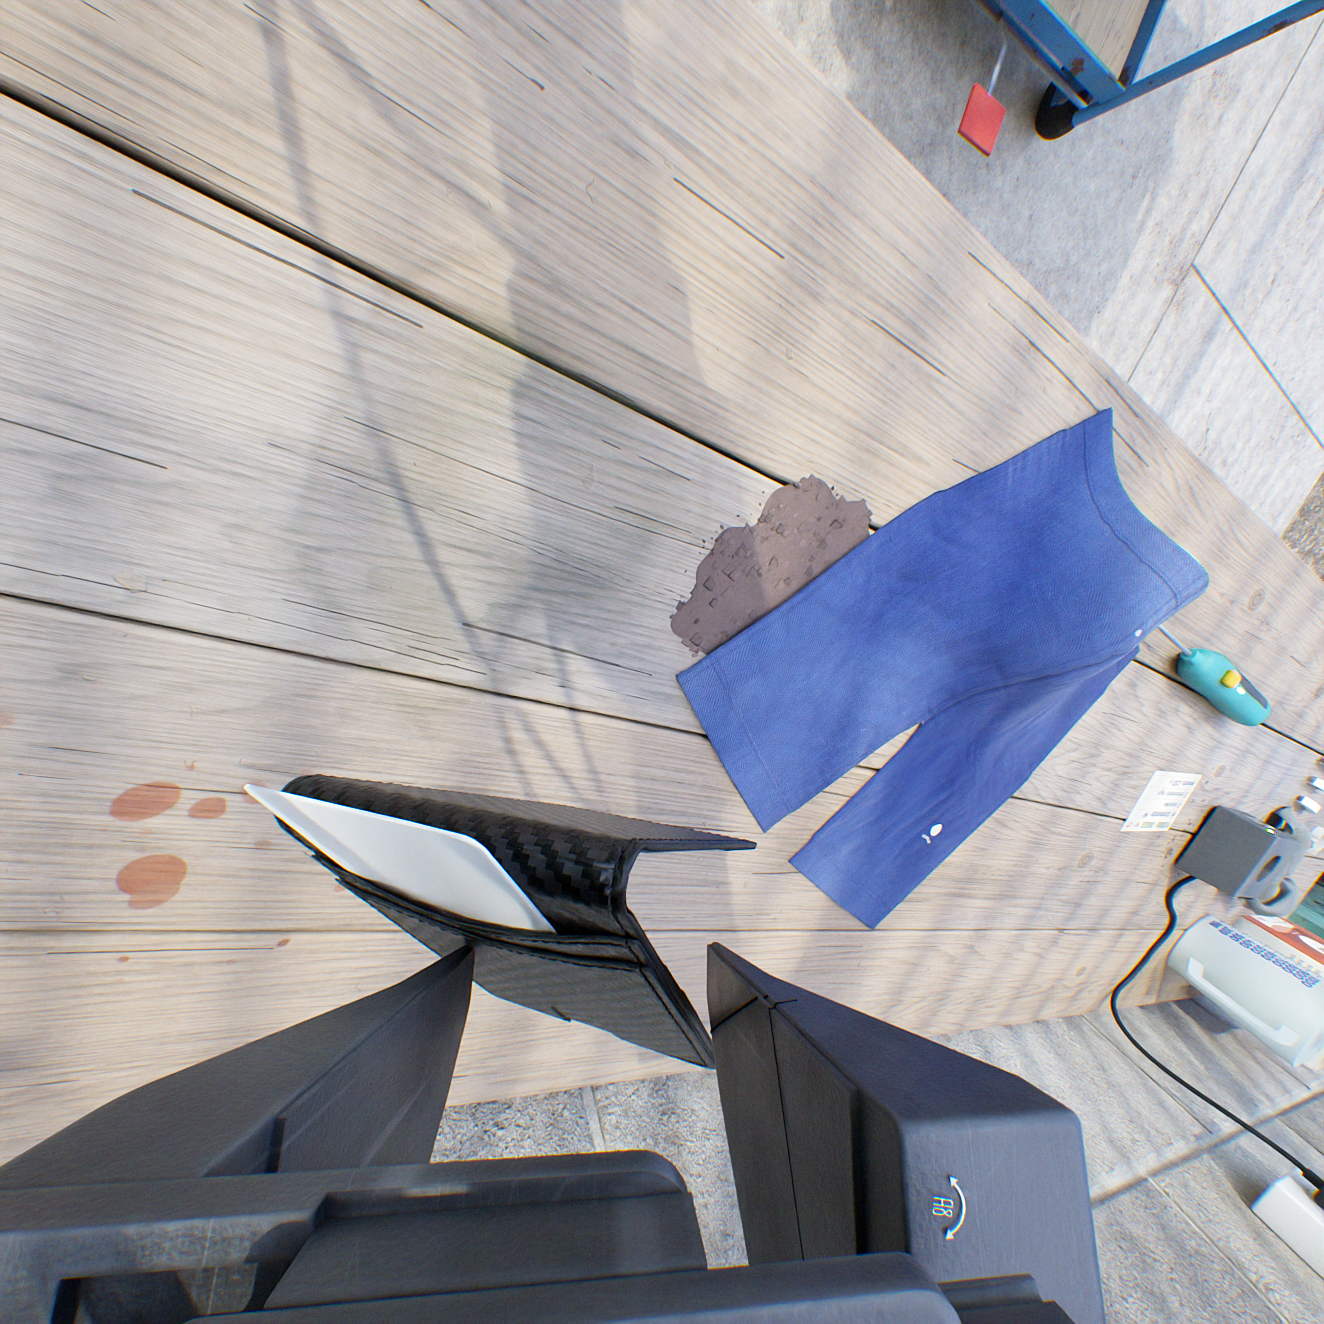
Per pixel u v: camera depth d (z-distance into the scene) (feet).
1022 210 3.928
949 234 0.899
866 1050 0.234
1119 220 4.263
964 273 0.935
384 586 0.780
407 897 0.363
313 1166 0.196
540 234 0.697
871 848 1.435
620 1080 1.417
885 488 1.039
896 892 1.557
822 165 0.789
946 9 3.264
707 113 0.715
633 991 0.347
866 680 1.198
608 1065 1.375
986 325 0.989
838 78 3.187
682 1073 1.628
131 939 0.832
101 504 0.637
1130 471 1.278
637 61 0.669
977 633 1.206
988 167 3.717
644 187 0.719
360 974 1.005
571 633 0.912
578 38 0.641
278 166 0.590
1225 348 5.242
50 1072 0.860
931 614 1.185
